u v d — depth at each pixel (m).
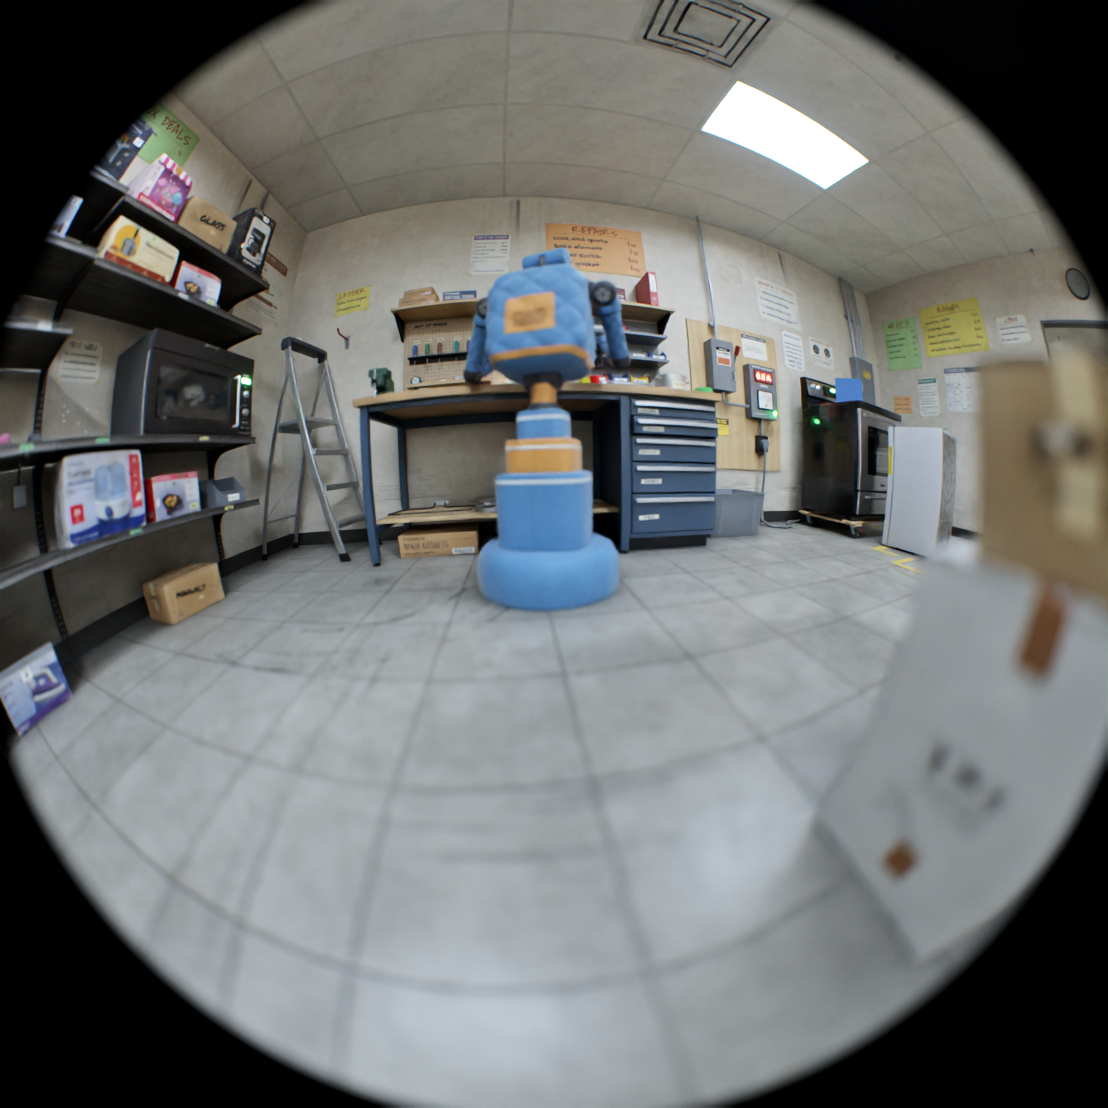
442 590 1.362
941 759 0.143
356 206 1.584
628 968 0.157
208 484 1.090
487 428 2.313
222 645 0.755
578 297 1.042
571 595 1.158
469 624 1.060
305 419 1.667
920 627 0.217
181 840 0.146
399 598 1.268
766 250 2.196
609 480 2.187
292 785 0.372
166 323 0.653
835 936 0.105
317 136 0.692
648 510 1.836
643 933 0.204
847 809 0.250
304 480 2.191
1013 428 0.098
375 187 1.434
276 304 1.650
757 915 0.187
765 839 0.300
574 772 0.490
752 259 2.212
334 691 0.662
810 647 0.778
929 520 1.348
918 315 1.746
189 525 1.165
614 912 0.239
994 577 0.129
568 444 1.193
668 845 0.332
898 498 1.591
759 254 2.203
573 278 1.024
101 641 0.468
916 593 0.228
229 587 1.283
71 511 0.271
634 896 0.259
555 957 0.179
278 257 1.456
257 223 0.822
